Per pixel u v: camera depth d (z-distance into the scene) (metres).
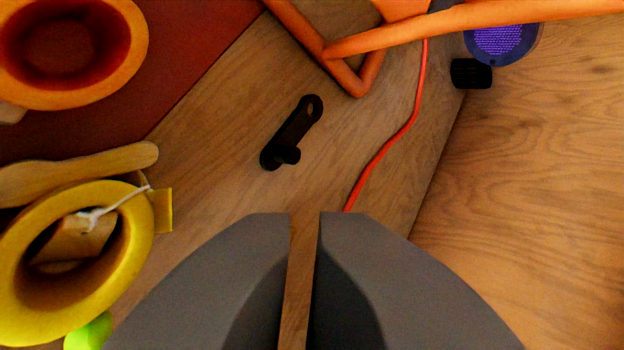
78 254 0.137
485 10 0.176
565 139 0.387
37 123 0.152
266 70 0.251
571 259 0.282
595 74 0.458
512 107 0.467
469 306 0.059
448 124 0.458
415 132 0.391
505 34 0.439
